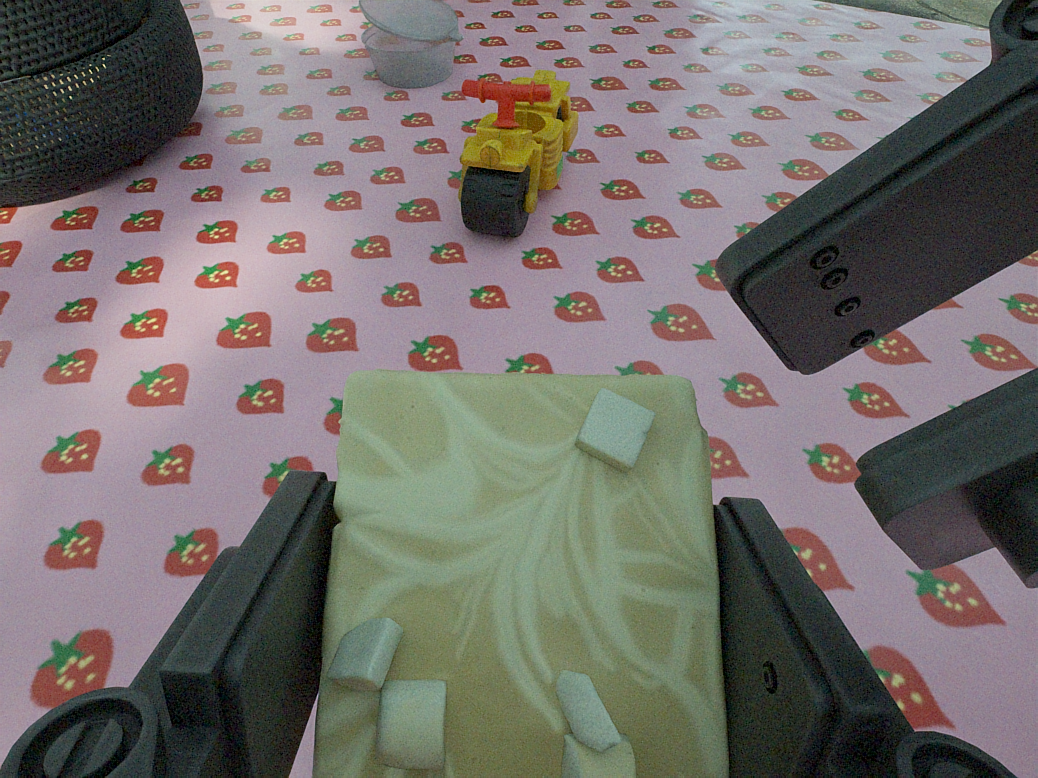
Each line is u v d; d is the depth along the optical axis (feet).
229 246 1.148
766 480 0.766
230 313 1.018
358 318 0.999
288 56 1.787
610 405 0.299
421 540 0.290
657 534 0.295
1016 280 1.006
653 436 0.307
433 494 0.295
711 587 0.289
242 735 0.211
